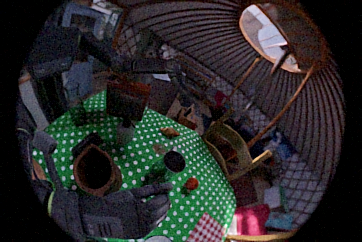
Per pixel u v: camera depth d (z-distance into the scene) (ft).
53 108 0.809
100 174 0.680
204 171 1.518
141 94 1.237
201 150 1.938
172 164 1.249
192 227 0.632
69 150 0.592
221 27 4.931
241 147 1.670
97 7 3.166
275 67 3.739
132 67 1.177
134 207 0.186
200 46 9.327
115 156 0.982
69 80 2.033
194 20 4.894
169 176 0.929
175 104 8.303
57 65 0.455
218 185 1.365
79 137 0.796
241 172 1.452
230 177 1.585
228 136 1.930
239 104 14.350
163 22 5.336
